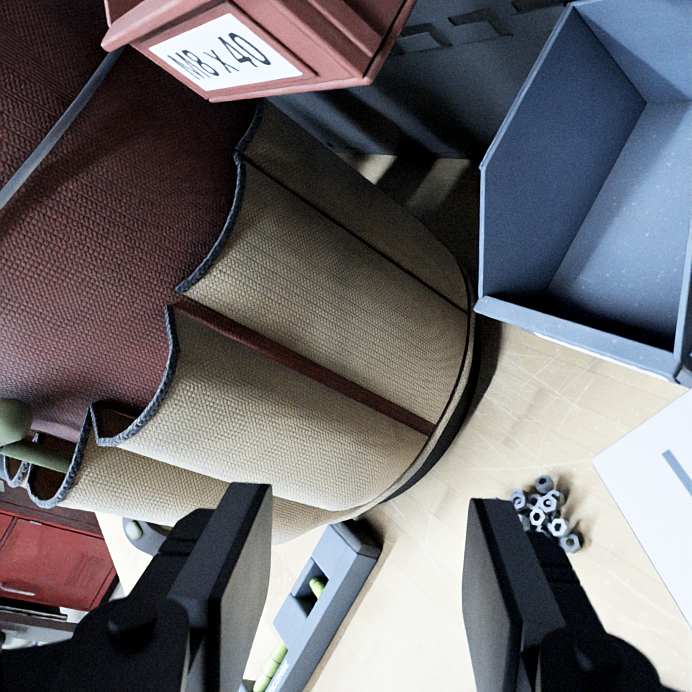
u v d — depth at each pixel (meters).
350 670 0.424
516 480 0.392
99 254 0.277
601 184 0.330
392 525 0.450
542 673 0.067
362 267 0.356
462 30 0.366
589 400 0.379
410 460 0.399
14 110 0.251
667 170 0.306
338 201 0.360
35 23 0.261
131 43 0.206
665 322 0.275
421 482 0.448
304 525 0.394
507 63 0.385
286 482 0.340
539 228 0.316
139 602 0.073
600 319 0.299
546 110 0.299
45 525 2.494
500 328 0.454
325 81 0.151
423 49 0.409
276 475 0.334
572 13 0.292
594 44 0.304
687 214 0.288
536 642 0.078
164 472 0.338
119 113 0.278
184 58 0.185
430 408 0.396
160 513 0.347
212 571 0.084
